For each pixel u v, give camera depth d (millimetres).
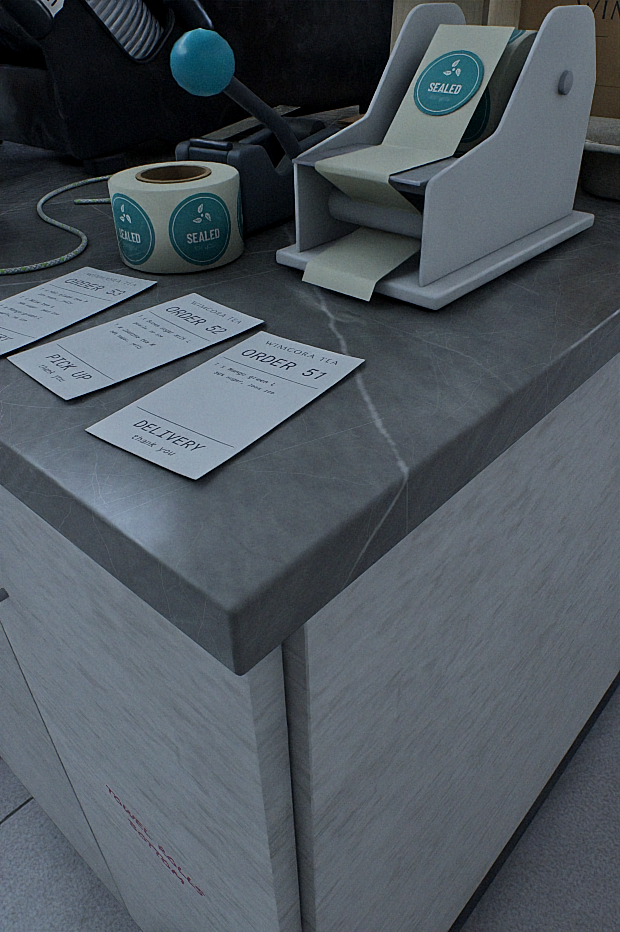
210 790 345
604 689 1070
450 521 306
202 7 603
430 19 389
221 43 299
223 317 340
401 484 232
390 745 366
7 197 550
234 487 229
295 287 374
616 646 966
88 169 600
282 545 206
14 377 296
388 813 416
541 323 331
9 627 509
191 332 327
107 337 325
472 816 636
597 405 414
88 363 303
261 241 440
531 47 365
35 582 393
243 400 274
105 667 373
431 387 281
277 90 714
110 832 633
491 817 723
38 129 627
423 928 683
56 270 405
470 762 535
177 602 207
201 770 339
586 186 520
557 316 337
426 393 278
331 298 360
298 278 385
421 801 466
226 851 380
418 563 297
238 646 194
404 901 558
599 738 1144
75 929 923
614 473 521
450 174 318
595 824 1026
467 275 351
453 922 832
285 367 296
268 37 679
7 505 360
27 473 249
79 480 234
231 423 260
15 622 485
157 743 372
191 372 293
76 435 257
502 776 672
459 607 363
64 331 334
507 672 508
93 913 939
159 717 347
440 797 504
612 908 930
